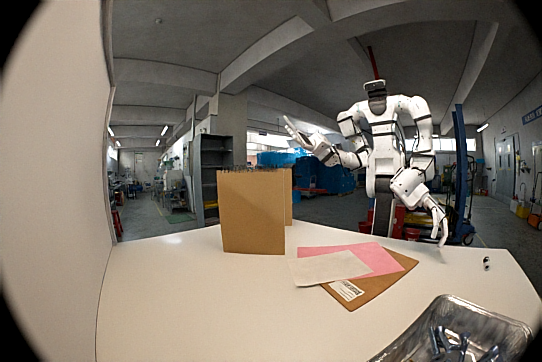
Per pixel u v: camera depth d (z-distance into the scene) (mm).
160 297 261
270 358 160
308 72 3281
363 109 827
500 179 2451
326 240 611
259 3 1366
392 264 375
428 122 566
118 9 660
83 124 216
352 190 6938
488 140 3249
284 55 2048
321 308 270
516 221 1017
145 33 1352
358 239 589
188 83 2703
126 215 3393
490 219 1676
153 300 245
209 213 3120
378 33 1702
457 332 92
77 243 163
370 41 1952
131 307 199
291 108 4919
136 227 2651
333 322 227
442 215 328
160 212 4005
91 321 98
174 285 316
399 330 166
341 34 1490
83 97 183
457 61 1476
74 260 132
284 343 190
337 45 1729
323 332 207
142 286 278
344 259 449
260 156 8436
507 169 1978
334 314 248
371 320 211
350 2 1077
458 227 1498
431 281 256
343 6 1149
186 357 136
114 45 1235
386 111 731
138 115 3778
